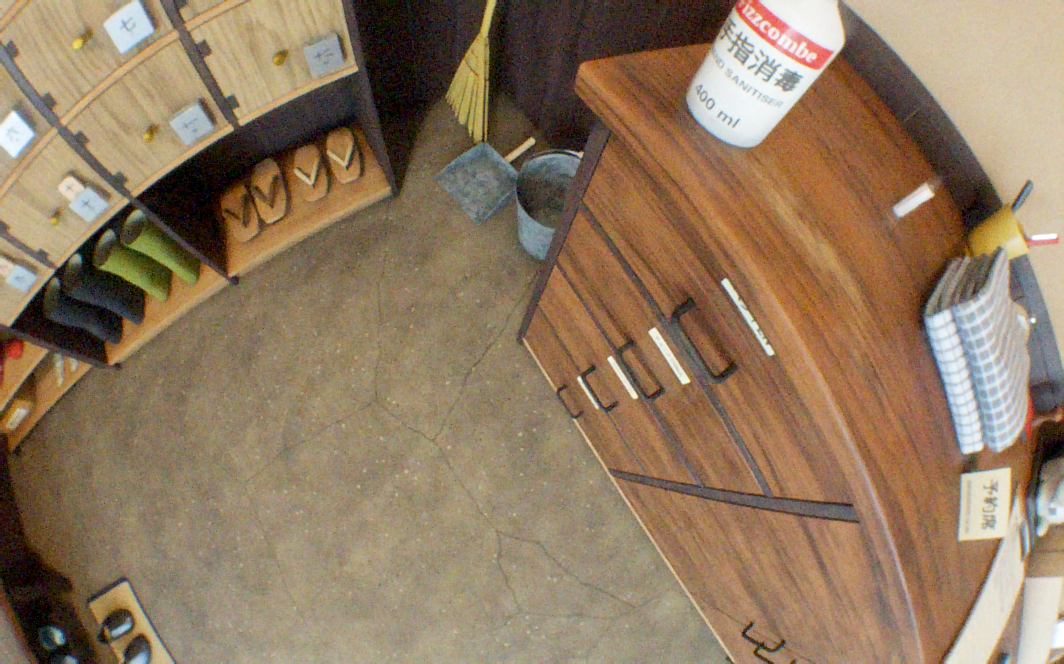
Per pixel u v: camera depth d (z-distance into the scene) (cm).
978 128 25.6
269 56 50.3
